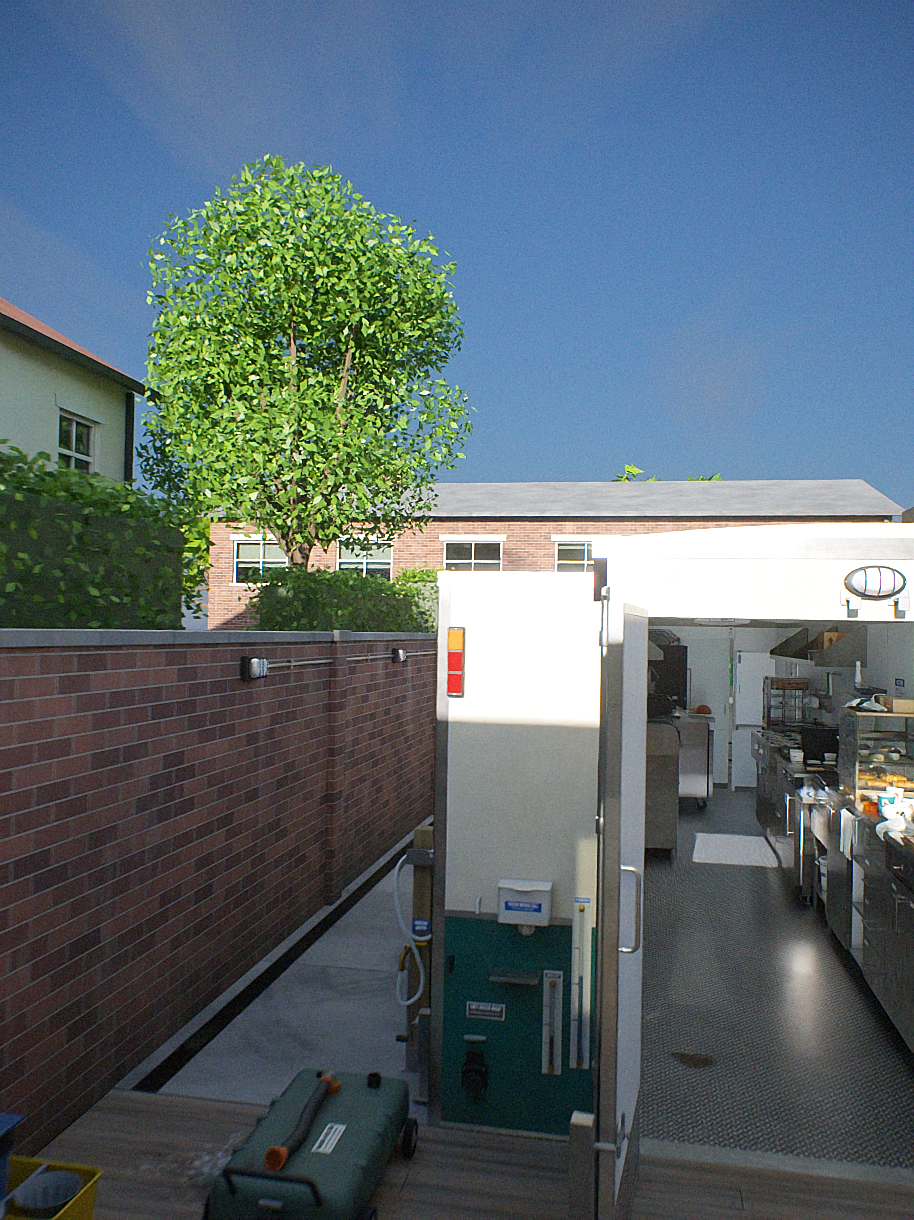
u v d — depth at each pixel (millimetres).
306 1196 2790
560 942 3537
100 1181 3206
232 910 4971
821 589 3395
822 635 7466
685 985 5109
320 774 6310
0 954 3161
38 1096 3376
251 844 5201
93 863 3693
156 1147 3421
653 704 8540
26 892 3291
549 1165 3357
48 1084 3432
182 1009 4440
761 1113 3752
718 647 11686
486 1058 3579
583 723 3540
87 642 3584
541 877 3557
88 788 3651
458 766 3623
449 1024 3607
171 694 4286
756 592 3436
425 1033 3771
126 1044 3955
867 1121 3706
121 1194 3135
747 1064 4180
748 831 9192
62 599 4030
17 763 3232
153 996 4170
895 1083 4029
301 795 5960
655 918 6307
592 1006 3511
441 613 3644
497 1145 3480
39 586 4125
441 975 3614
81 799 3607
